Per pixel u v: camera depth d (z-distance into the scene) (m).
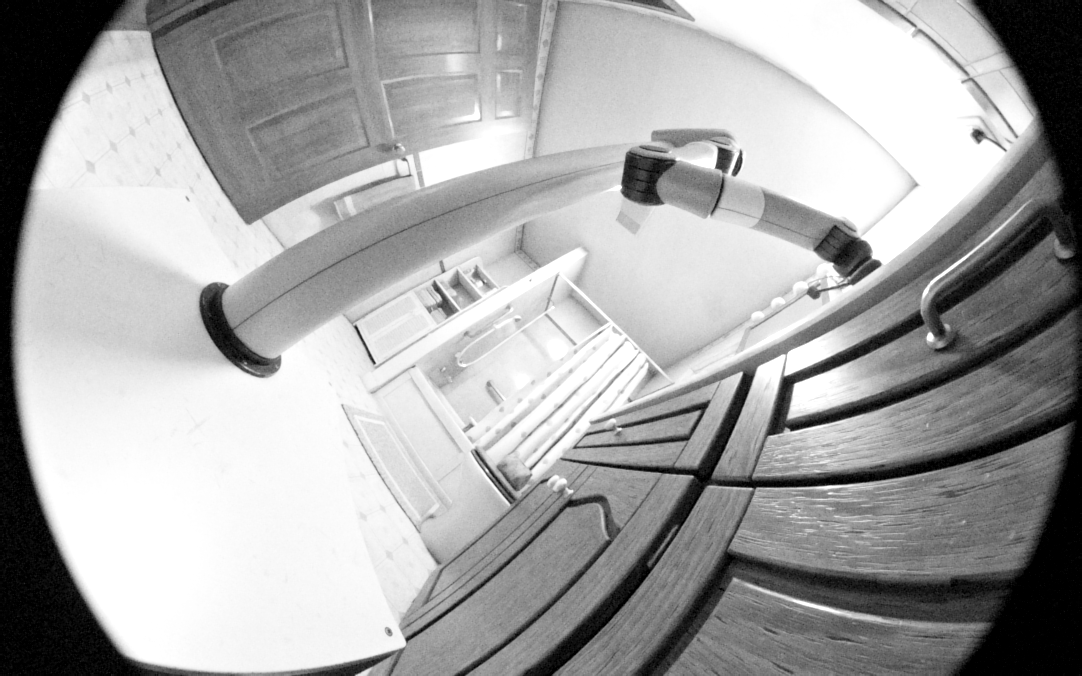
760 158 1.004
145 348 0.065
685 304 1.980
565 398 1.747
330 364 1.114
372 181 1.398
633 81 1.225
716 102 0.987
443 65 0.932
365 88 0.781
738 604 0.068
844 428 0.092
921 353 0.062
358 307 2.095
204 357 0.133
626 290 2.427
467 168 1.886
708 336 1.957
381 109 0.910
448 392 2.302
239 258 0.624
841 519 0.059
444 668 0.126
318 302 0.246
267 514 0.119
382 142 1.038
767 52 0.539
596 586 0.152
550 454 1.561
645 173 0.356
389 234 0.279
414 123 1.082
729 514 0.124
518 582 0.233
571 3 1.041
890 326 0.094
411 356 1.633
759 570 0.081
